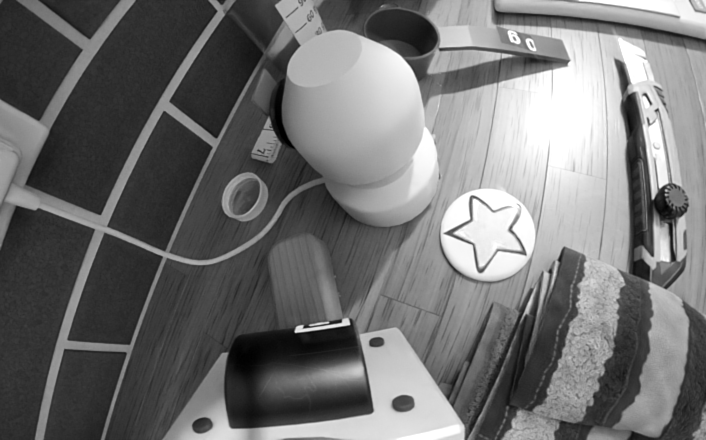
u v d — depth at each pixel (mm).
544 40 166
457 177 181
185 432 71
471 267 156
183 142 261
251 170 264
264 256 228
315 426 69
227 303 229
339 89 105
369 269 189
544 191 152
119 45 187
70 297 206
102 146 201
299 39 242
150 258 261
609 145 137
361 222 198
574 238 136
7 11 117
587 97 151
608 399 73
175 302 255
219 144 298
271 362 80
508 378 108
